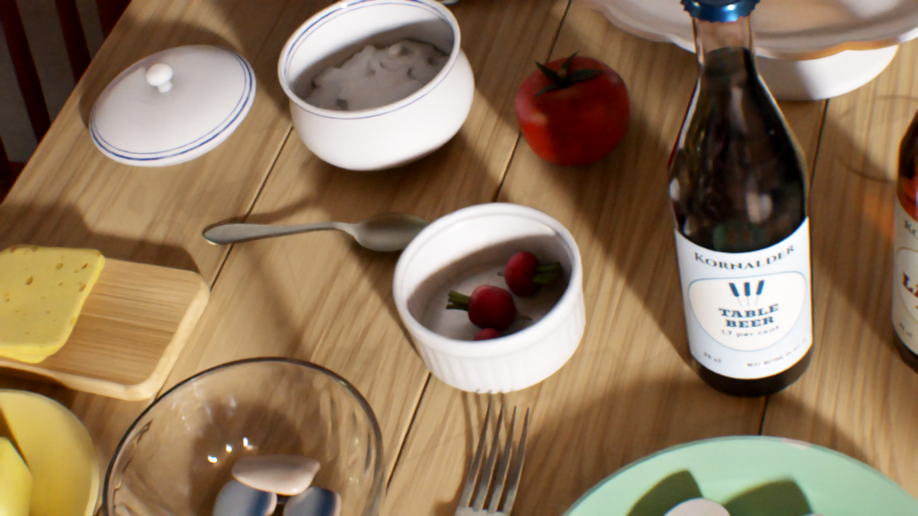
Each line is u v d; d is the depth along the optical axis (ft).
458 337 2.504
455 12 3.125
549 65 2.720
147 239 2.863
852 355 2.323
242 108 3.005
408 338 2.552
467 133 2.867
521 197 2.720
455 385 2.432
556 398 2.398
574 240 2.418
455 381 2.423
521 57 2.982
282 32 3.209
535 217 2.481
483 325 2.460
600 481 2.199
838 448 2.214
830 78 2.705
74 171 3.049
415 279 2.503
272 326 2.640
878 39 2.281
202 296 2.685
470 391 2.423
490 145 2.830
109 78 3.236
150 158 2.962
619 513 2.169
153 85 3.014
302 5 3.259
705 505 2.110
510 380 2.388
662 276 2.521
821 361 2.329
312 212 2.813
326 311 2.636
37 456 2.507
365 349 2.557
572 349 2.426
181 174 2.969
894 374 2.280
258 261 2.757
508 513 2.261
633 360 2.415
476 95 2.935
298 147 2.946
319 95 2.912
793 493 2.136
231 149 2.987
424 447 2.390
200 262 2.788
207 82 3.035
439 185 2.788
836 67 2.710
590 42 2.968
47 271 2.763
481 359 2.341
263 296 2.694
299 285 2.693
